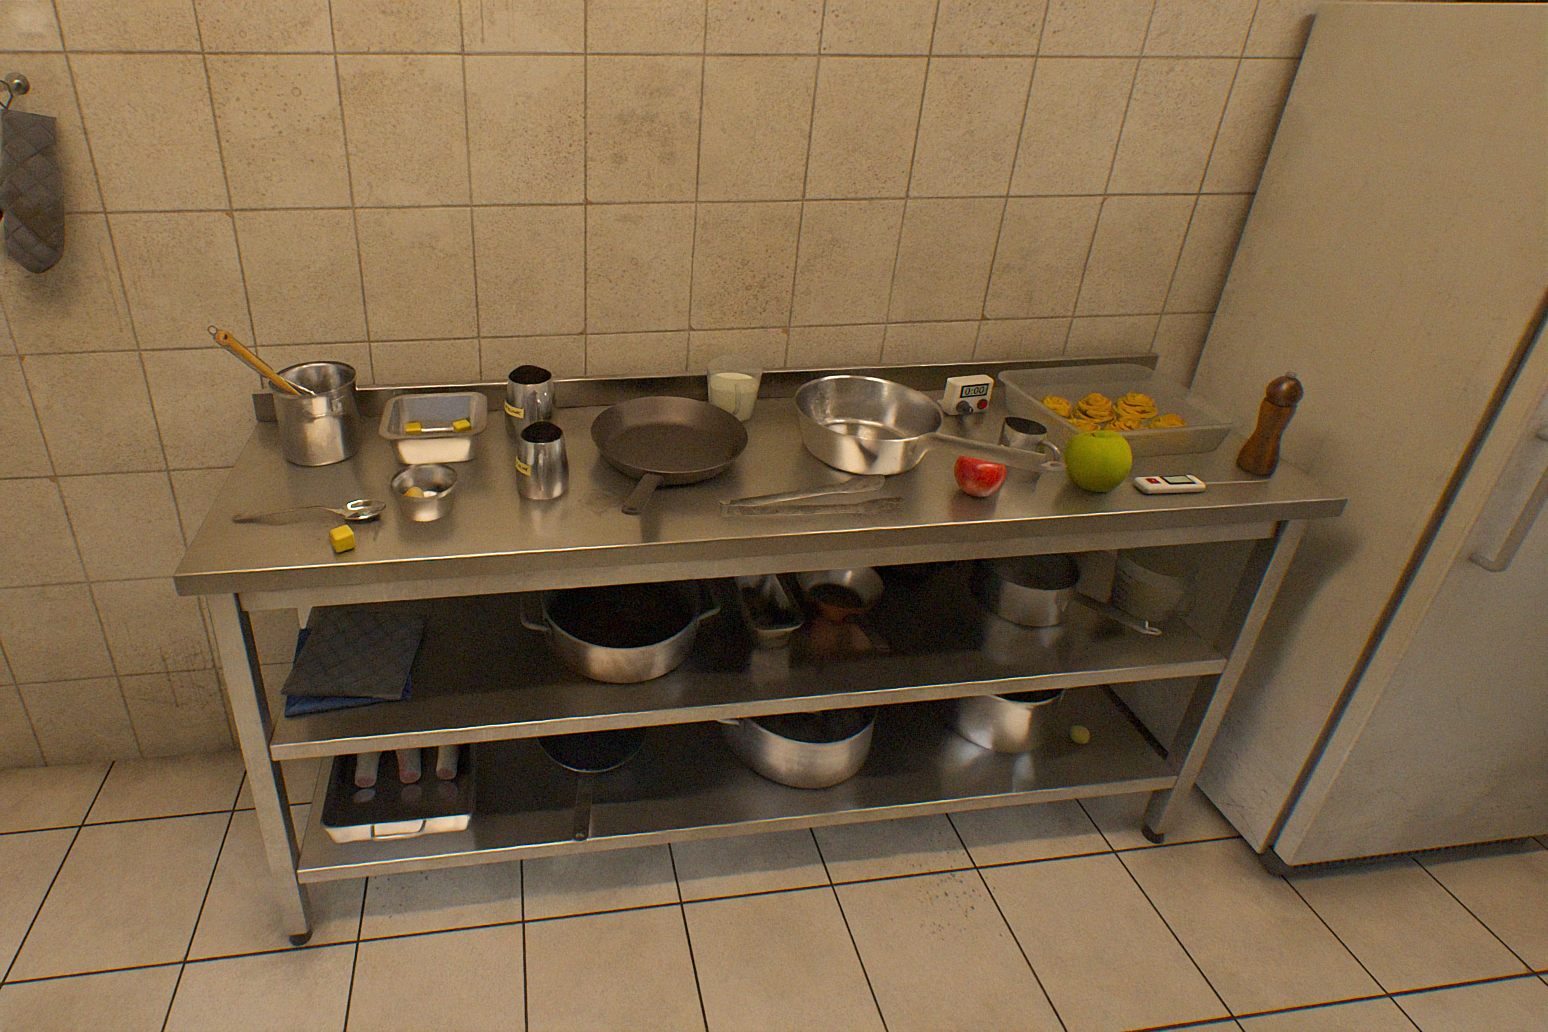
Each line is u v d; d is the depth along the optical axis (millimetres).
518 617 1558
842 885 1596
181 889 1581
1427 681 1383
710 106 1407
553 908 1553
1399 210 1321
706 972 1452
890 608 1589
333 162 1372
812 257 1545
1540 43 1132
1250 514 1298
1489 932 1525
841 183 1491
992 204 1544
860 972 1454
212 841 1671
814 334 1612
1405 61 1303
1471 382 1232
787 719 1690
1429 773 1495
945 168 1503
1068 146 1514
